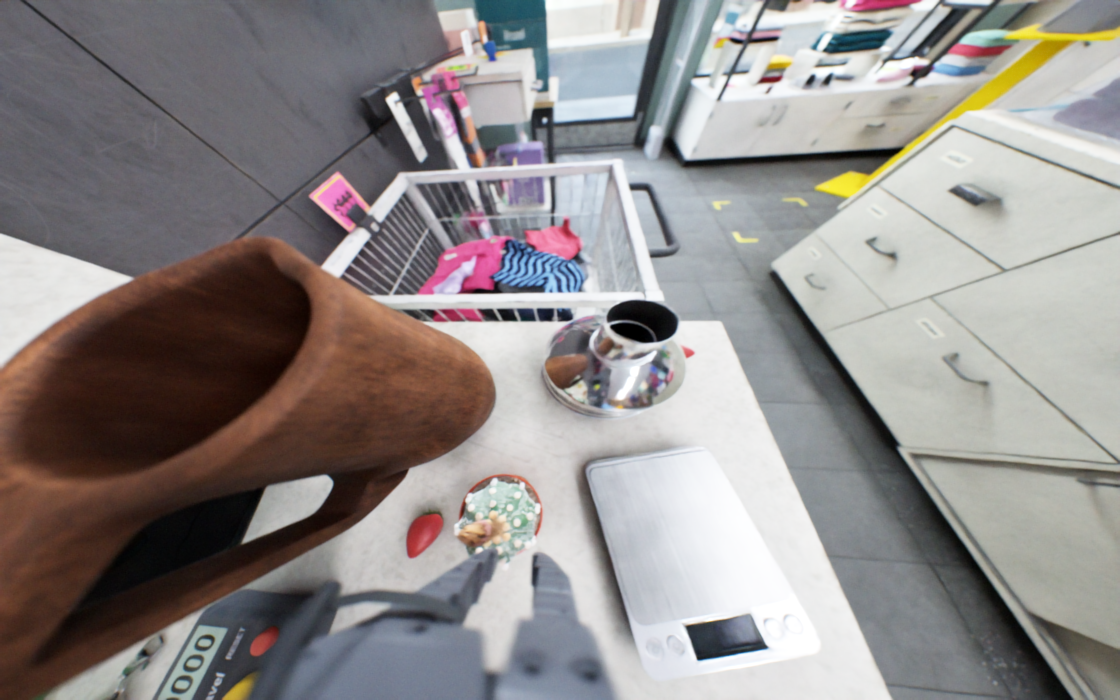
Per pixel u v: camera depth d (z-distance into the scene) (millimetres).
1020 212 551
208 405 100
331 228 394
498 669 133
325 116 383
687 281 1296
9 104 165
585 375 153
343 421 71
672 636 124
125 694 137
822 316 969
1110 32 921
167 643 148
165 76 229
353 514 112
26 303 163
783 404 908
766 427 192
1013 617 592
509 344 254
